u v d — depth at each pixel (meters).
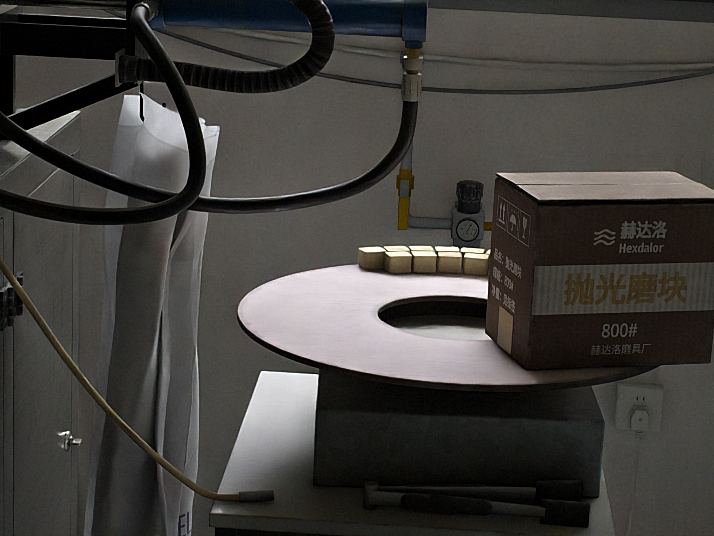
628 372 2.123
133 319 2.413
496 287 2.201
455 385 2.051
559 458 2.182
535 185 2.131
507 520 2.117
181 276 2.494
